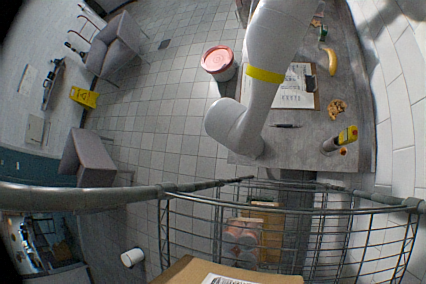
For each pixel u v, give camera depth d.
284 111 0.639
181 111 1.705
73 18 1.026
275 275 0.222
